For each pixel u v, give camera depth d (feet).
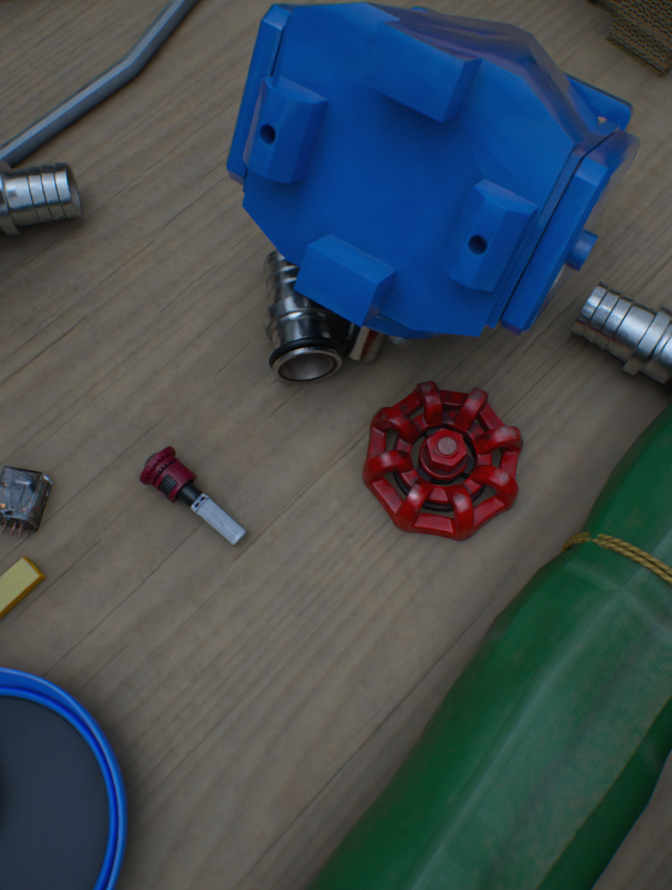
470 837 1.257
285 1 2.309
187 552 1.765
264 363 1.921
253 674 1.678
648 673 1.343
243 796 1.599
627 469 1.565
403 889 1.235
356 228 1.529
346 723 1.646
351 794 1.601
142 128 2.154
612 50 2.254
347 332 1.840
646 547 1.431
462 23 1.519
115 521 1.787
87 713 1.557
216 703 1.658
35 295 1.980
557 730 1.304
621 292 1.834
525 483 1.822
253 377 1.908
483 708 1.359
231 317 1.962
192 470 1.829
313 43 1.412
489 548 1.771
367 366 1.919
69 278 1.996
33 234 2.039
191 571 1.751
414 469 1.776
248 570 1.752
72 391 1.893
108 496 1.807
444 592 1.738
